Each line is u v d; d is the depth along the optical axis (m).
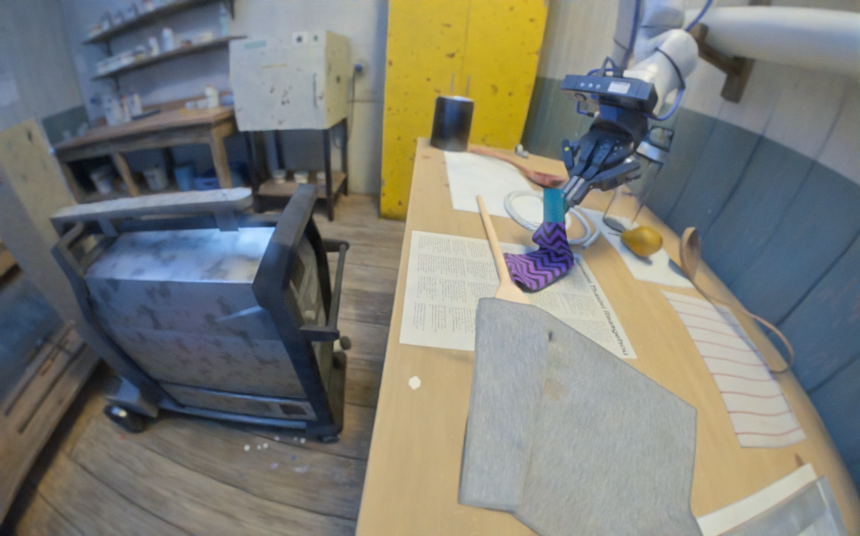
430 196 0.534
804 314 0.193
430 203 0.510
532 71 1.290
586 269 0.382
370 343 1.295
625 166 0.261
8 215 0.329
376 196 2.479
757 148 0.283
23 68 1.136
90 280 0.439
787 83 0.179
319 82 1.421
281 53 1.312
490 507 0.154
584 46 0.911
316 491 0.782
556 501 0.154
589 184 0.297
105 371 0.985
